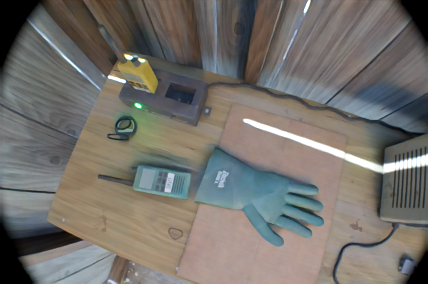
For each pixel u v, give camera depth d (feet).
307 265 1.350
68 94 1.782
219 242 1.397
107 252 3.456
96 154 1.569
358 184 1.494
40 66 1.401
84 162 1.554
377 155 1.547
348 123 1.613
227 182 1.426
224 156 1.470
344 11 1.116
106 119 1.639
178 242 1.412
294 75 1.882
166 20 1.294
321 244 1.383
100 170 1.538
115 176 1.527
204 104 1.640
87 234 1.423
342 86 1.789
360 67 1.494
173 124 1.623
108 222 1.445
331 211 1.437
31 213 1.667
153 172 1.418
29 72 1.321
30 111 1.438
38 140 1.592
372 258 1.359
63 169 1.983
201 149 1.572
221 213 1.444
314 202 1.393
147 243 1.410
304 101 1.635
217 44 1.807
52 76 1.547
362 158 1.543
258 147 1.556
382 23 1.075
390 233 1.324
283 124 1.599
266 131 1.586
